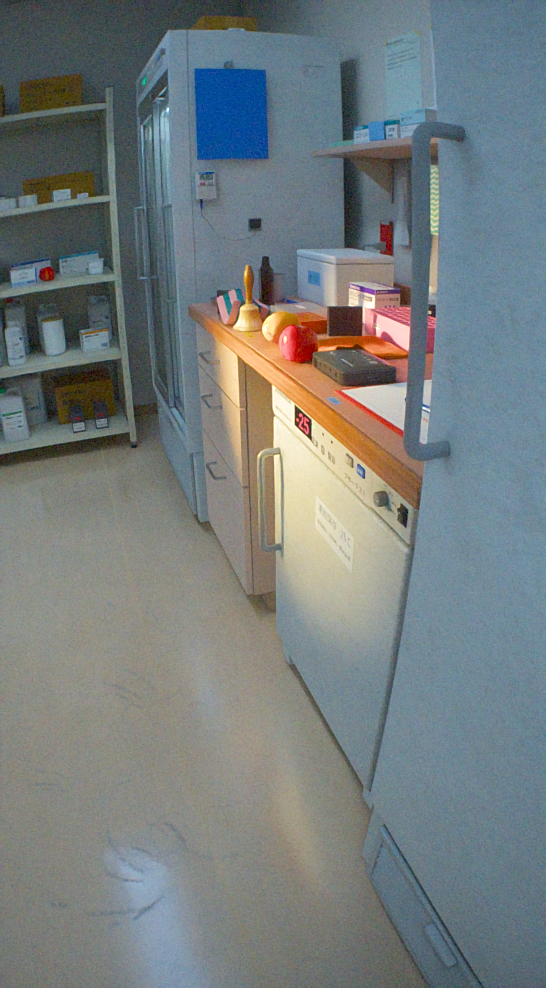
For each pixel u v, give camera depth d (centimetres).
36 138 249.0
